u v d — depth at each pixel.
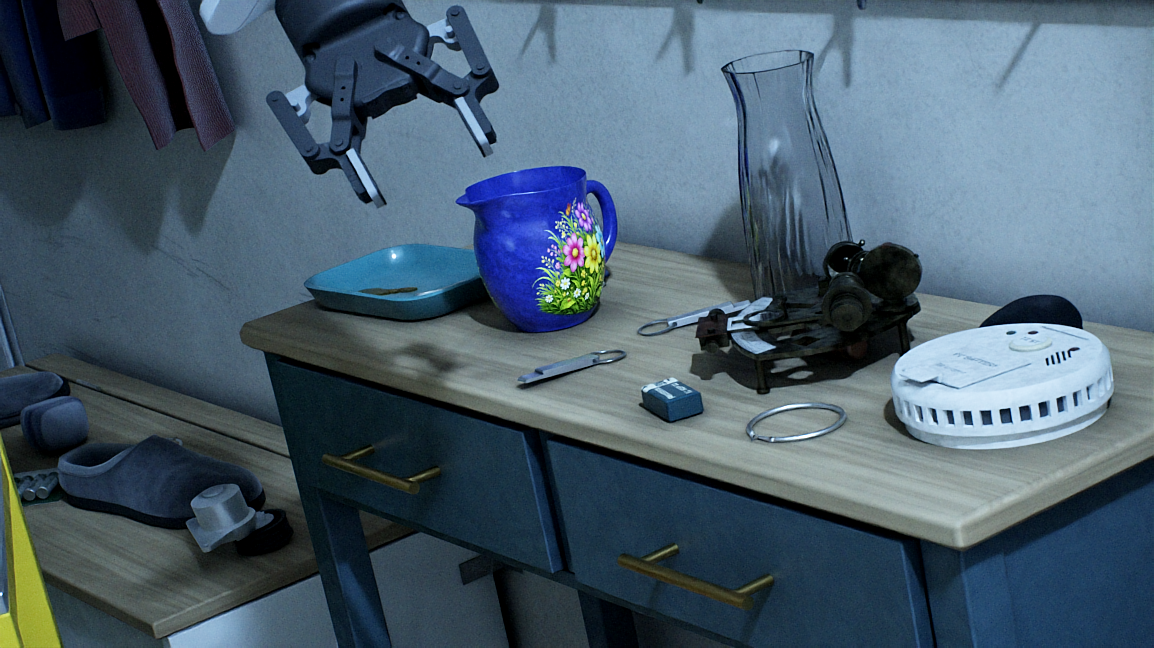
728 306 1.796
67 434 2.776
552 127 2.130
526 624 2.496
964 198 1.738
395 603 2.414
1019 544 1.416
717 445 1.541
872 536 1.426
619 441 1.607
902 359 1.524
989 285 1.750
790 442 1.524
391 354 1.862
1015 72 1.653
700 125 1.957
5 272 3.333
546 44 2.091
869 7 1.747
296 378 1.972
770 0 1.832
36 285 3.258
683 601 1.619
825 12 1.787
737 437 1.549
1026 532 1.418
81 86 2.807
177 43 2.529
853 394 1.590
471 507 1.811
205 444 2.743
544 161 2.159
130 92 2.572
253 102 2.567
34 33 2.769
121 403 2.957
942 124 1.729
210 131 2.574
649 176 2.039
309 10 1.483
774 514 1.497
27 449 2.842
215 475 2.484
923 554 1.409
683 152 1.988
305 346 1.939
